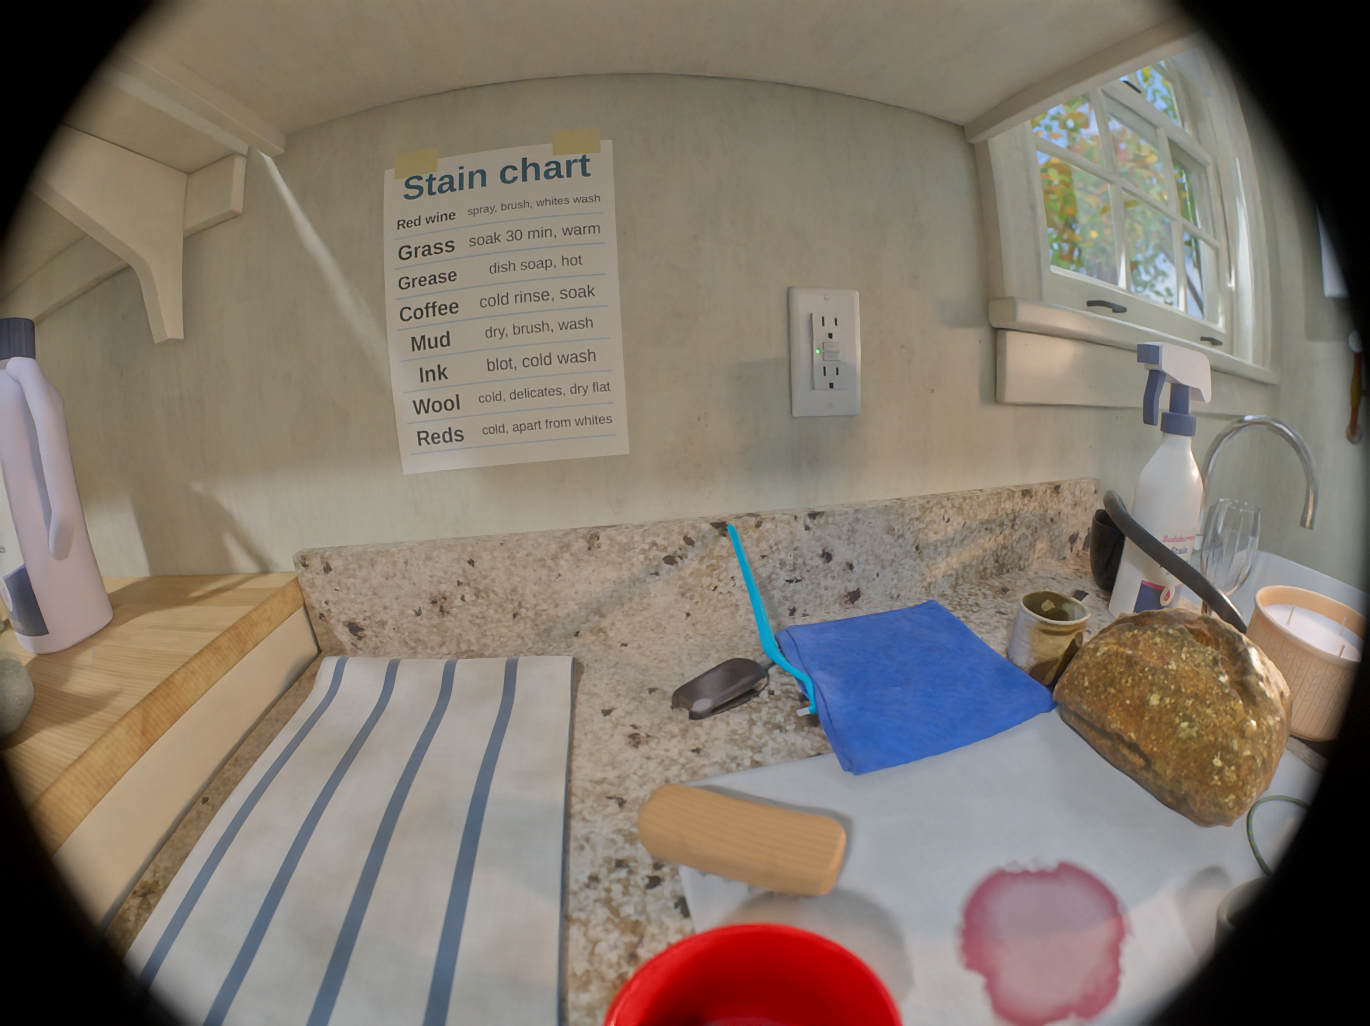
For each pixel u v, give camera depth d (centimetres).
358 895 14.9
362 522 37.5
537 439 37.8
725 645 38.7
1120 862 12.3
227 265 29.4
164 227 23.2
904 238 37.2
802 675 30.0
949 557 43.8
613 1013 8.5
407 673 32.6
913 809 20.1
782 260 36.6
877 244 37.1
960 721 24.9
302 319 32.3
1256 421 34.7
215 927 10.2
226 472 34.1
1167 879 10.0
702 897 16.9
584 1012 11.5
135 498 32.5
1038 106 24.9
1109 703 18.4
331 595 36.5
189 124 18.4
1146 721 15.6
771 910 15.9
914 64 26.1
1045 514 44.6
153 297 24.2
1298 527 52.1
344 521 37.2
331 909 13.7
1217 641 14.8
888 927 13.9
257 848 15.6
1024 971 9.7
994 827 17.4
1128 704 17.1
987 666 29.7
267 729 25.8
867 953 13.0
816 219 36.0
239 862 14.3
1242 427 37.4
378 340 33.9
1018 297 36.0
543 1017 10.9
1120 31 13.3
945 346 40.3
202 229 27.3
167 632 23.8
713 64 29.5
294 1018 7.9
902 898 15.2
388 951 12.5
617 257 34.9
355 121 28.2
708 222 35.1
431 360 35.0
